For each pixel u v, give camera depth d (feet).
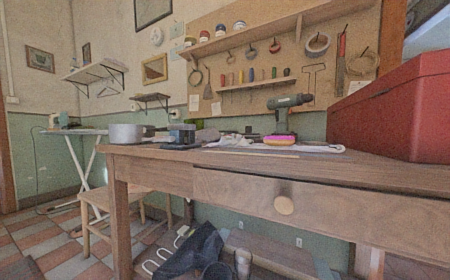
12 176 4.373
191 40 2.819
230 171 0.989
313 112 2.145
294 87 2.193
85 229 2.690
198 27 2.902
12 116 4.364
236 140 1.447
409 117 0.623
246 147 1.266
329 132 1.708
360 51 1.789
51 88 5.080
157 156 1.191
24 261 2.685
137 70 3.959
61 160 5.354
